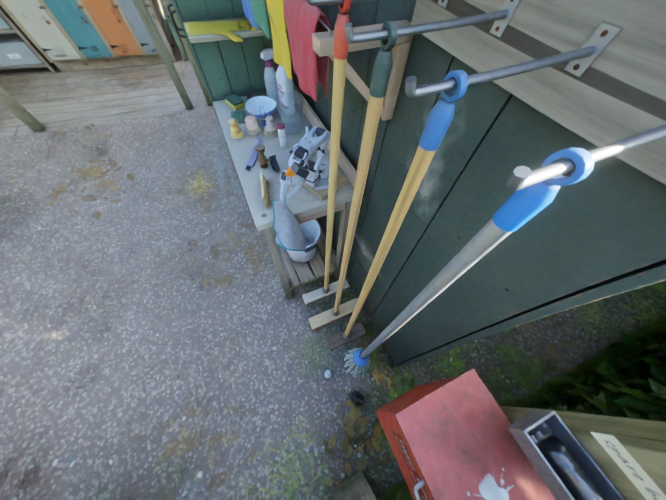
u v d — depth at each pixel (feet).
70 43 9.348
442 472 1.719
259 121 4.133
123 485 3.869
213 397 4.433
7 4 8.330
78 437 4.144
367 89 2.040
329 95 3.471
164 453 4.045
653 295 5.820
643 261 1.137
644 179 1.053
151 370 4.627
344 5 1.217
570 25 1.018
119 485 3.869
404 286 3.308
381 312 4.486
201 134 8.325
